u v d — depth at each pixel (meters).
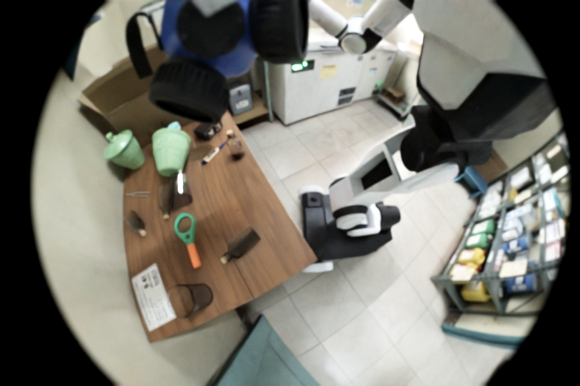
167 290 0.269
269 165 1.395
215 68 0.115
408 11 0.207
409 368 0.629
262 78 1.518
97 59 0.269
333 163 1.445
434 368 0.589
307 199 1.028
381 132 1.728
